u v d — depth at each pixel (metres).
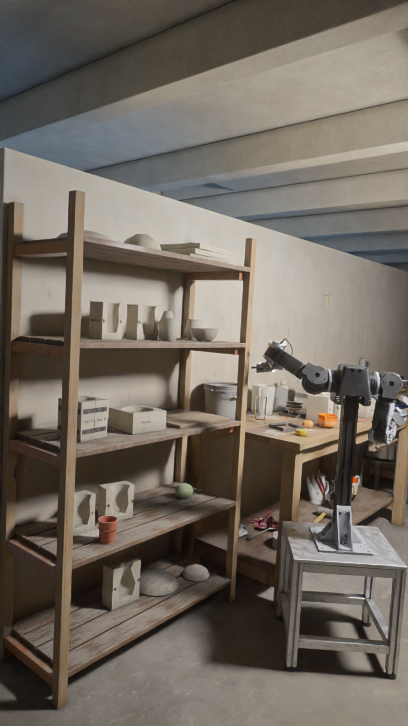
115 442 1.987
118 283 2.429
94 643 2.049
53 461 1.841
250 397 3.344
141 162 3.727
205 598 2.654
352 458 2.224
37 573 2.236
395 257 6.964
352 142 2.720
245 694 1.983
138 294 2.530
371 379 2.183
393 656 2.113
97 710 1.863
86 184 2.244
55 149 3.633
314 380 2.181
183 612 2.516
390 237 5.902
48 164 2.097
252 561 2.668
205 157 3.351
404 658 2.255
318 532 2.346
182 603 2.372
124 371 2.507
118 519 2.254
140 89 2.148
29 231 2.060
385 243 5.940
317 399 3.043
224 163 3.255
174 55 2.024
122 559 2.368
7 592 2.083
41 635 2.081
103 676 2.040
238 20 1.828
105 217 2.337
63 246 1.772
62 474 1.800
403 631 2.456
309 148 2.878
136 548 2.681
